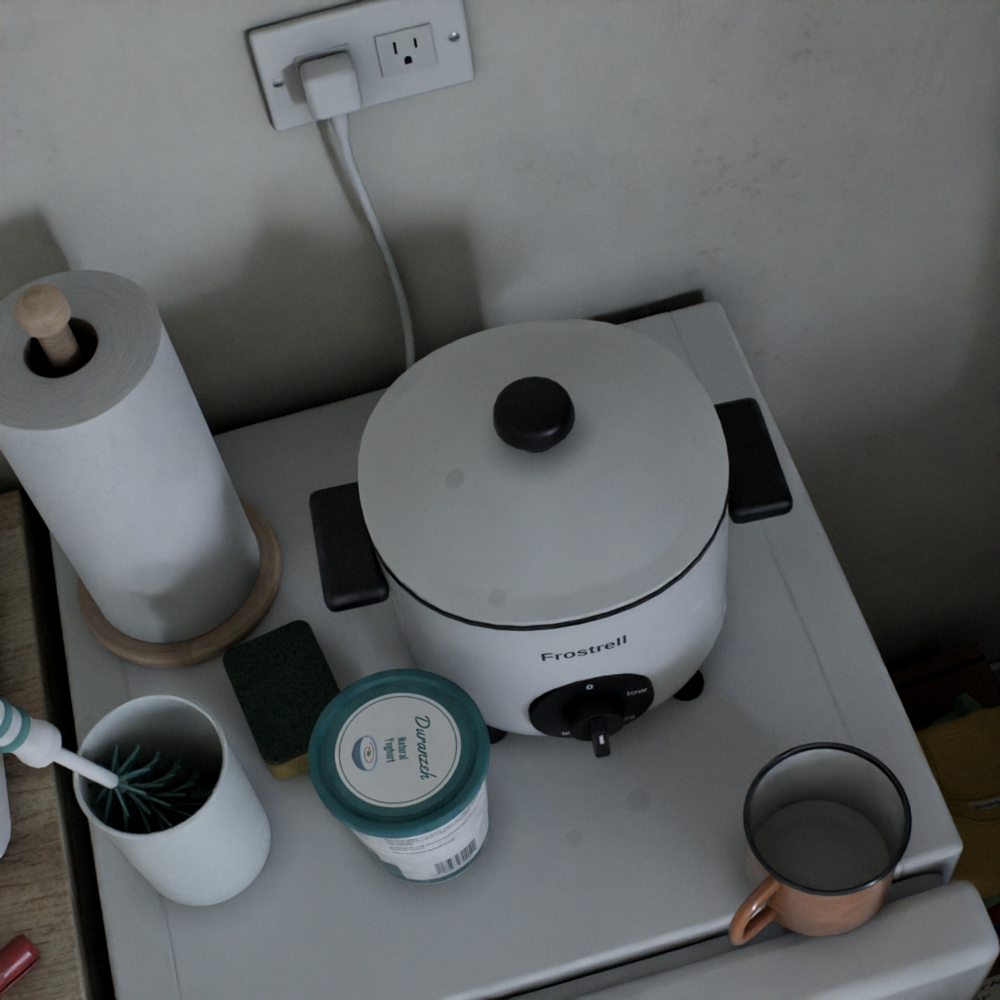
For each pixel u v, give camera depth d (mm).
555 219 1063
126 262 995
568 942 903
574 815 945
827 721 960
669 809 941
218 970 915
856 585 1584
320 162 971
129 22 853
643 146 1029
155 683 1023
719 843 926
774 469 913
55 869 959
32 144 902
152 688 1021
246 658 991
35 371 877
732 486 909
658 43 962
